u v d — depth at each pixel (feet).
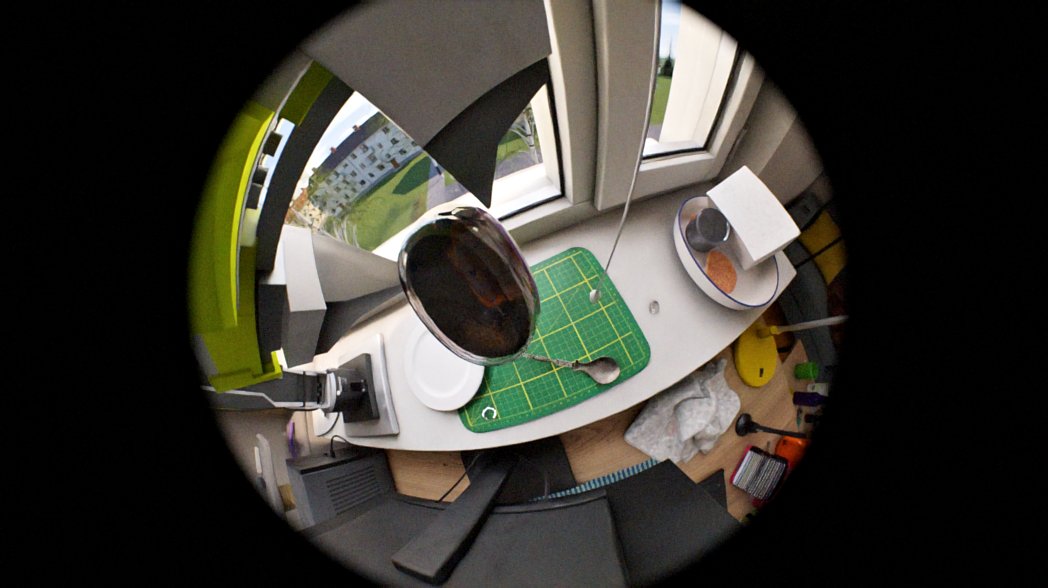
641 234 0.892
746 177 0.389
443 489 0.881
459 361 0.839
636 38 0.173
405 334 1.040
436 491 0.877
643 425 0.736
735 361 0.714
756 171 0.480
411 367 0.876
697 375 0.762
